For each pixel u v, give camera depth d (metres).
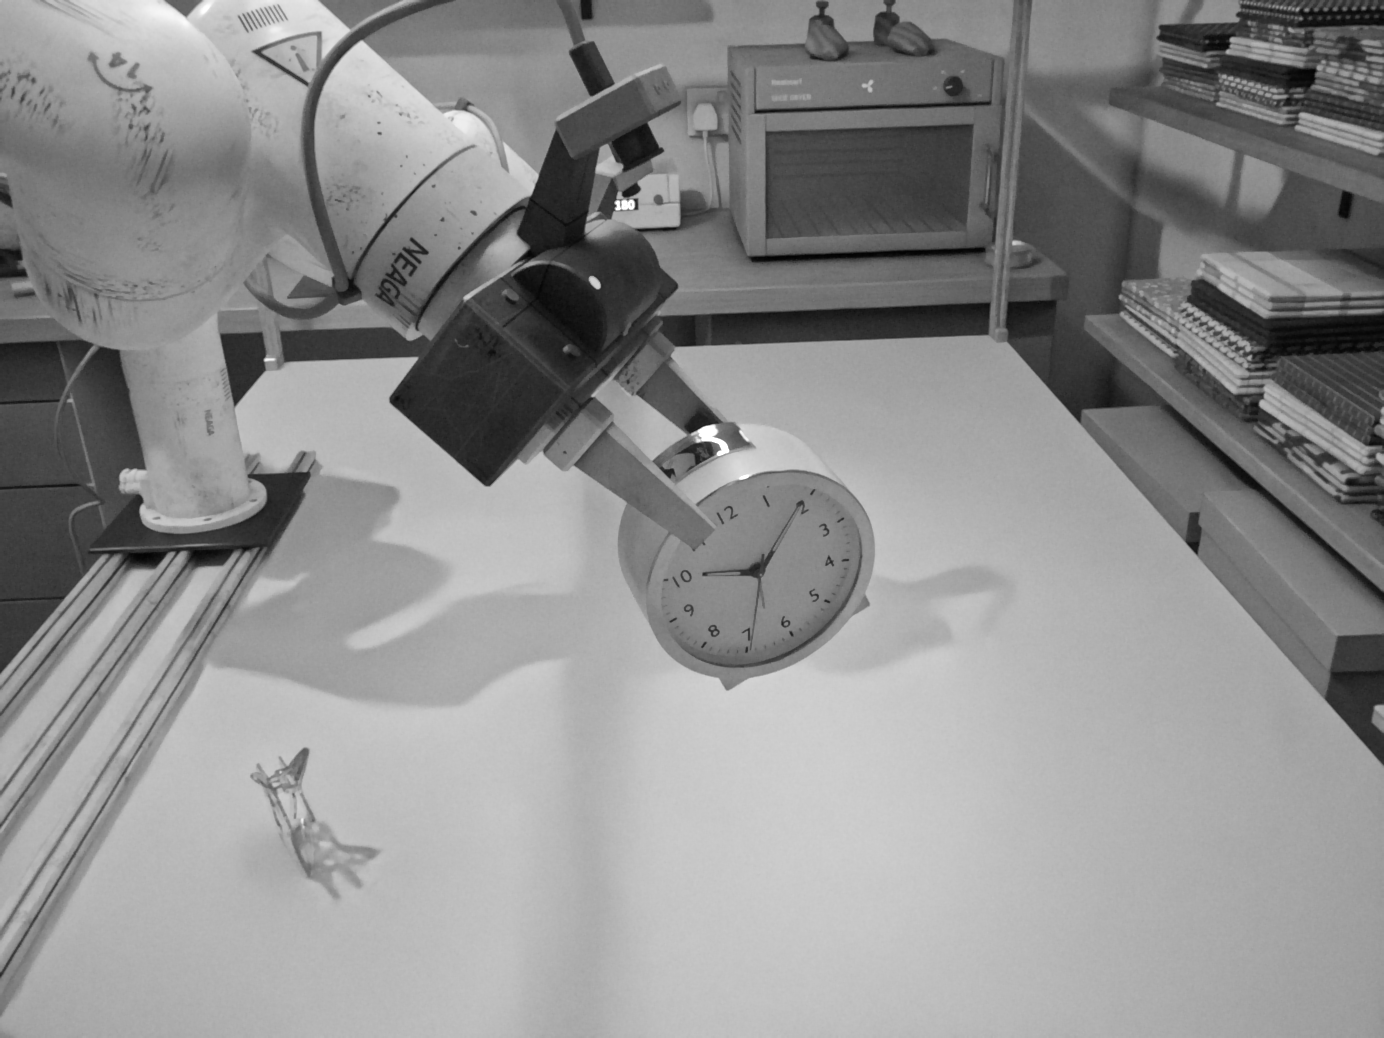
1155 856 0.833
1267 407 1.387
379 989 0.747
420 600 1.182
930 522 1.303
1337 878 0.809
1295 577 1.310
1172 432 1.790
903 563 1.221
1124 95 1.664
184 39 0.388
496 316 0.428
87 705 1.019
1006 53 2.337
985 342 1.848
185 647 1.075
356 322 1.887
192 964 0.769
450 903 0.811
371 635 1.125
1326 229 1.774
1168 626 1.100
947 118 1.940
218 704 1.030
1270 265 1.498
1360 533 1.183
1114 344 1.740
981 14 2.305
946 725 0.974
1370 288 1.396
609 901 0.809
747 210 2.003
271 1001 0.741
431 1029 0.718
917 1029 0.709
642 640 1.104
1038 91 2.369
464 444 0.448
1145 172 2.396
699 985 0.743
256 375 2.518
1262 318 1.409
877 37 2.156
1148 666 1.042
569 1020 0.722
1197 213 2.181
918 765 0.929
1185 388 1.556
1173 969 0.743
